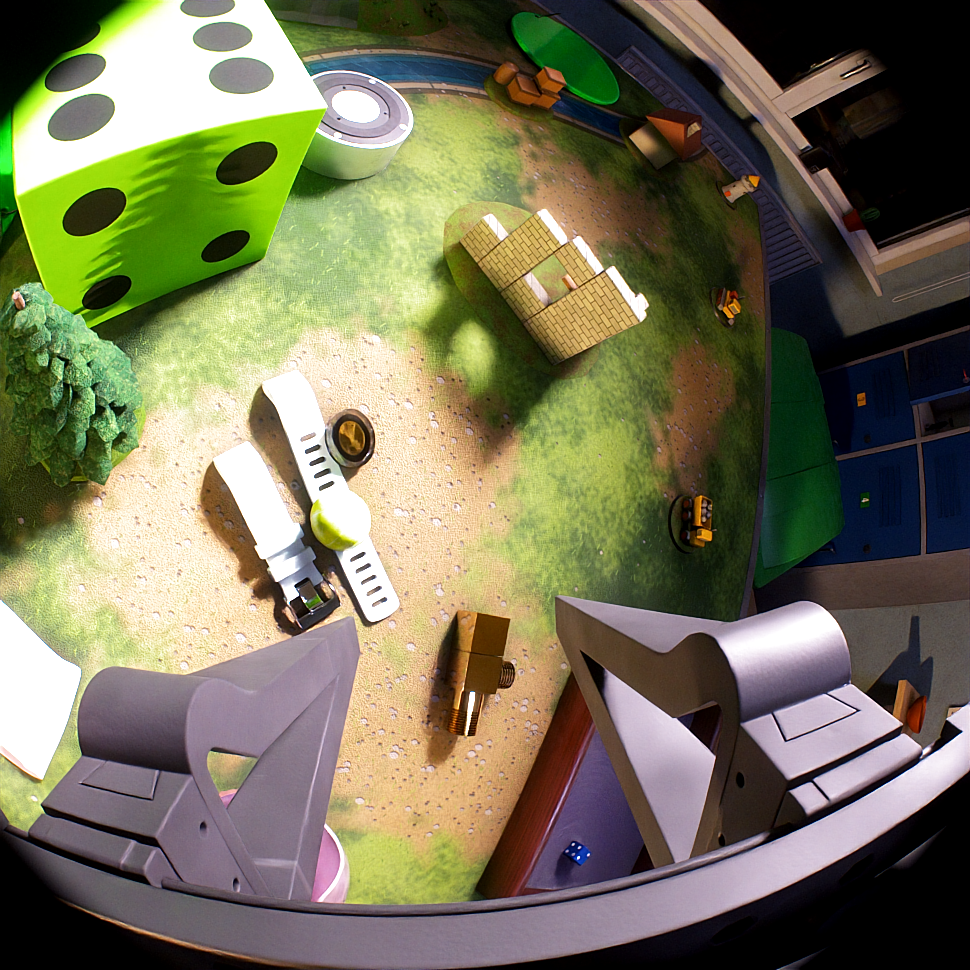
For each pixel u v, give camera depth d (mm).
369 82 338
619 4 1000
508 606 378
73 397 180
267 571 298
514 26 508
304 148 221
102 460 225
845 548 1304
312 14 358
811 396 911
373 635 324
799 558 891
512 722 365
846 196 1312
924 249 1254
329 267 347
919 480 1138
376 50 403
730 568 531
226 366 302
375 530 337
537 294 391
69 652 225
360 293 357
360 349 351
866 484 1317
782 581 1530
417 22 423
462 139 434
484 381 399
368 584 325
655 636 82
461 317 398
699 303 586
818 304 1748
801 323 1885
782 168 1302
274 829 74
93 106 135
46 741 197
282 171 231
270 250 326
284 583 294
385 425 352
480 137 447
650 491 476
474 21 493
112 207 172
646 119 643
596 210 514
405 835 307
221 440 295
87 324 249
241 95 173
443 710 339
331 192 356
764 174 1361
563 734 362
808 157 1173
